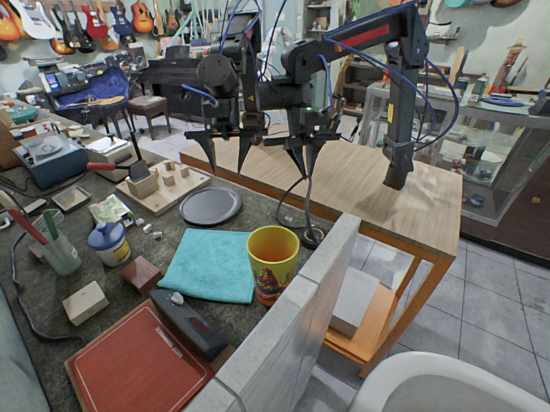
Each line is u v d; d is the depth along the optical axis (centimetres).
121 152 76.2
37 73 321.1
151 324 39.3
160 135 334.8
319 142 51.1
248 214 64.6
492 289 129.5
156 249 55.2
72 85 326.2
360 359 93.7
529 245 135.5
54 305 42.7
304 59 46.2
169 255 53.7
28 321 39.4
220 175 84.6
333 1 279.9
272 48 276.9
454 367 31.5
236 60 47.5
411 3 39.7
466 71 298.3
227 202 67.7
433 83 329.7
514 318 115.1
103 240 47.7
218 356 35.7
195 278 47.9
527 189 123.5
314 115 43.1
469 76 296.4
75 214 66.0
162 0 424.7
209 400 19.8
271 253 45.2
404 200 65.2
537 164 116.3
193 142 308.2
